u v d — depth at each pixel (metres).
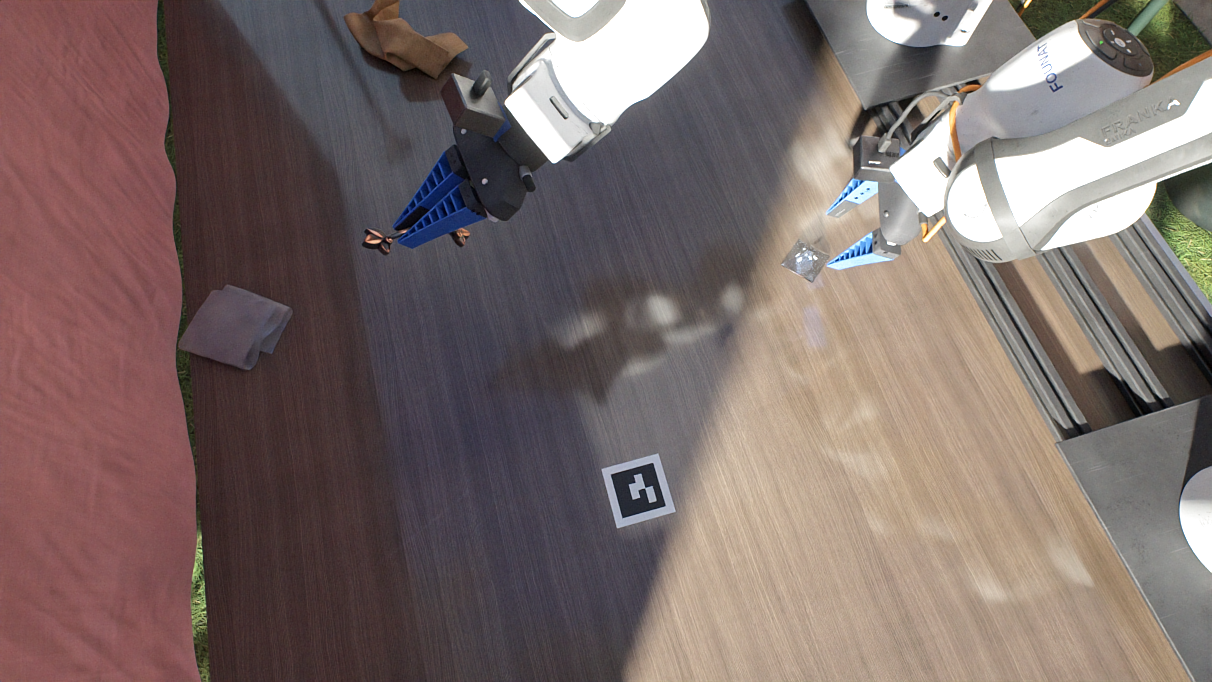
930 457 0.825
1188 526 0.744
